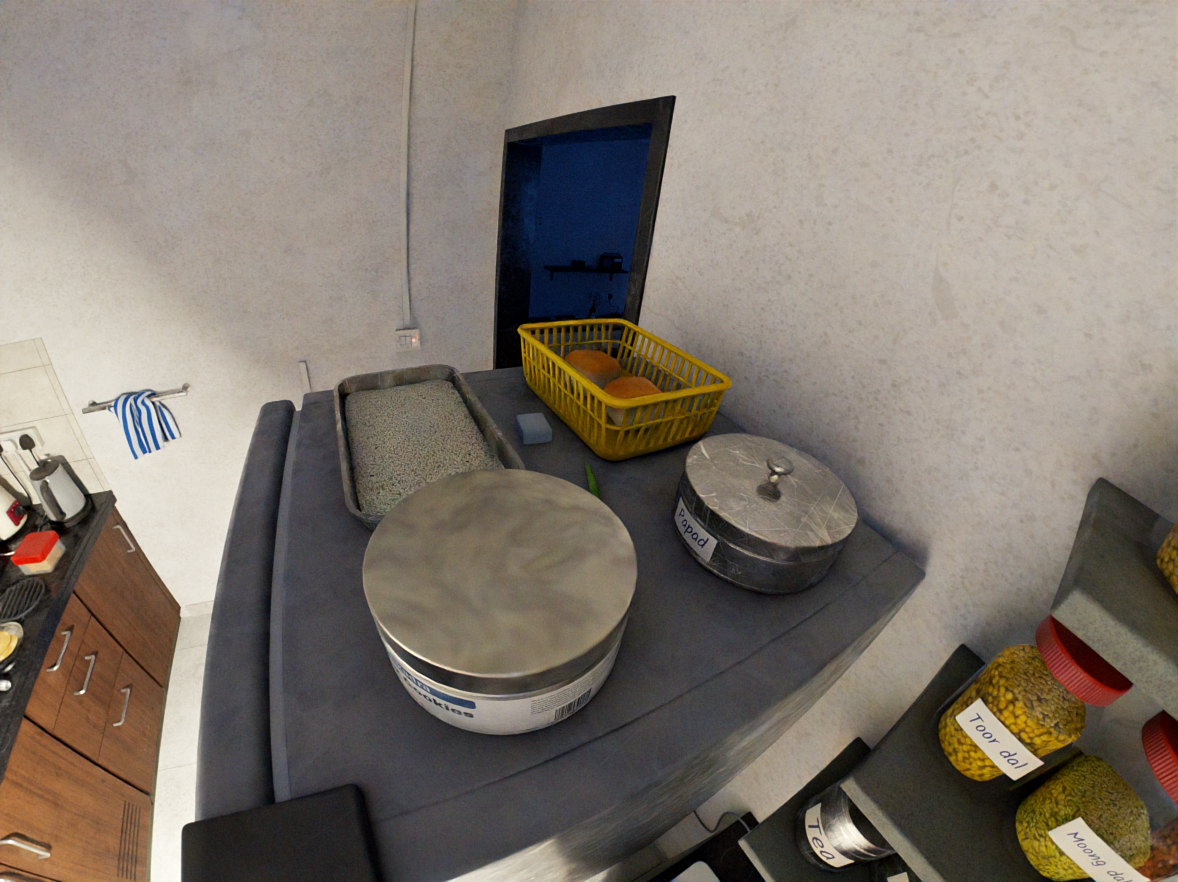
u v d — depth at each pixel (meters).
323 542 0.337
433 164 1.317
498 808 0.196
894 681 0.472
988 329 0.339
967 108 0.296
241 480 0.383
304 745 0.200
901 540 0.457
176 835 0.894
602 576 0.251
